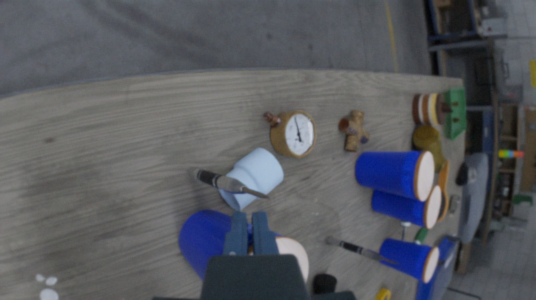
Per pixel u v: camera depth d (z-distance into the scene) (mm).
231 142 318
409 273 505
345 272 495
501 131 2514
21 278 178
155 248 267
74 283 213
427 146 597
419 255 492
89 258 224
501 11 2099
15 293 172
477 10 2253
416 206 435
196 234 247
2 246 168
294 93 374
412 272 495
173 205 279
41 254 194
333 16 1639
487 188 2499
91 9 811
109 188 236
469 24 2757
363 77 482
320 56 1573
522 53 2244
